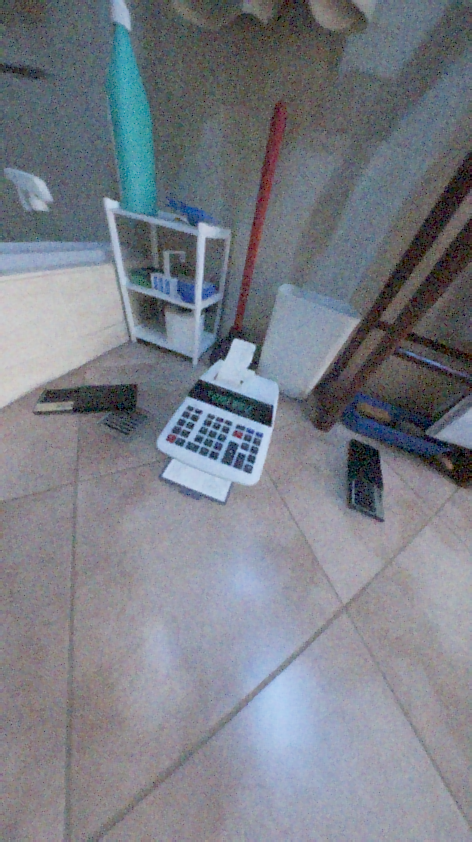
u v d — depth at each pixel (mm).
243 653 212
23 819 127
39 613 199
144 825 135
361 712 197
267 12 254
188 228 372
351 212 375
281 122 281
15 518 250
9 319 319
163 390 483
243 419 424
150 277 473
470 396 327
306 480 392
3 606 196
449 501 430
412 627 257
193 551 271
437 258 376
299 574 278
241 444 384
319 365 474
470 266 366
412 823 156
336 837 146
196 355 560
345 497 383
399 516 377
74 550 242
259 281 516
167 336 573
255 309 570
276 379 547
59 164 474
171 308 529
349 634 241
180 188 435
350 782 165
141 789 145
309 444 462
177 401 467
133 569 243
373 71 267
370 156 321
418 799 165
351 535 332
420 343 449
